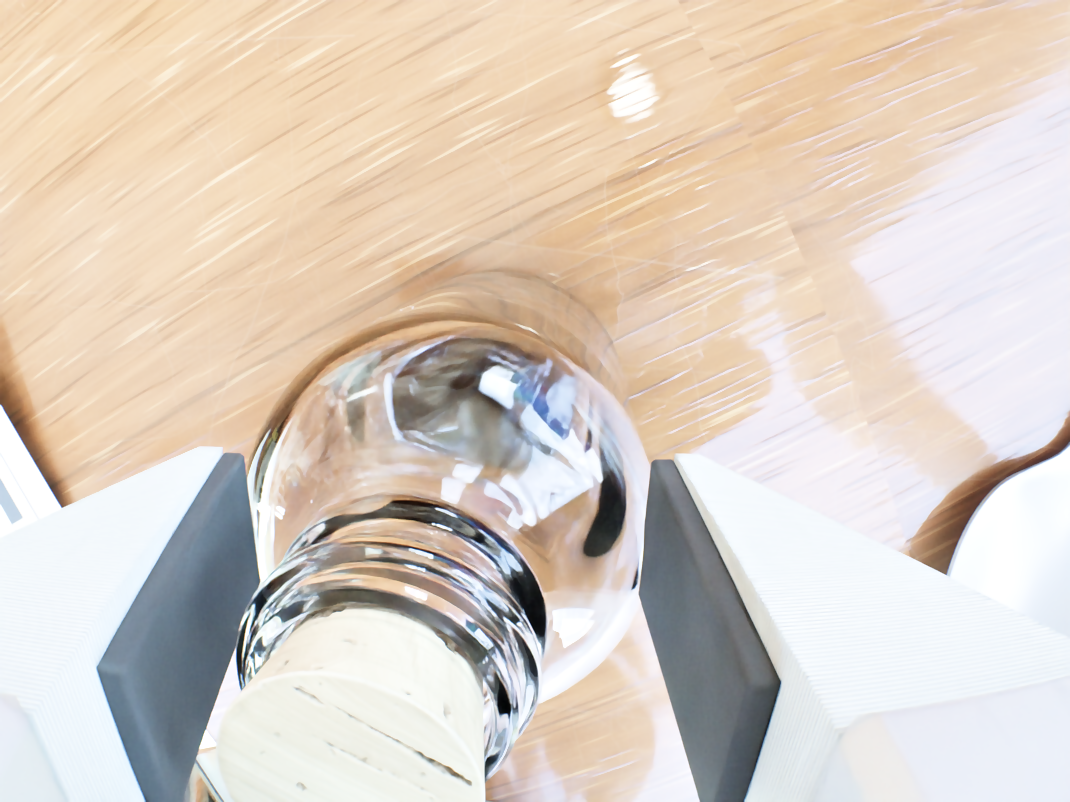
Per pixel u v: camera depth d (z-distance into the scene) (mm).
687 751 51
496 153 128
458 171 129
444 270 133
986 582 137
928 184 124
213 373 140
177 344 139
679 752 154
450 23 122
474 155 128
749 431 137
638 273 131
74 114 129
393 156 129
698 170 126
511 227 131
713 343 133
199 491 58
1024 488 133
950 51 117
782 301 131
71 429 144
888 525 139
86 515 50
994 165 122
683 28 120
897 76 119
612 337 134
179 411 142
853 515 139
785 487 139
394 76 125
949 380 132
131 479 57
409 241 132
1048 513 136
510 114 126
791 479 138
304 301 135
